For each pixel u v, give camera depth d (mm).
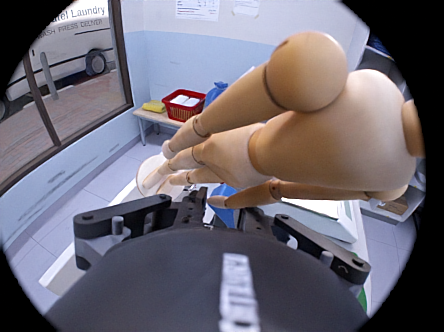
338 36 1259
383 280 1250
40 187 1326
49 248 1285
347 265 71
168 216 118
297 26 1334
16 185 1135
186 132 91
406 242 1504
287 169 63
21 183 1170
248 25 1461
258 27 1444
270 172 73
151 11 1645
